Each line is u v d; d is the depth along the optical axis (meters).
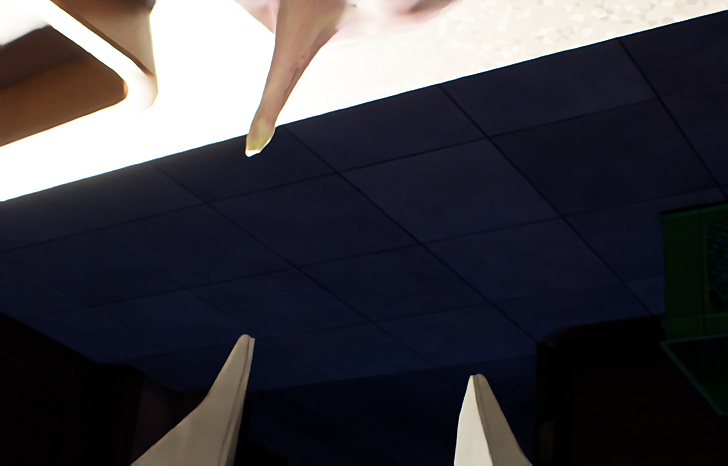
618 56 1.801
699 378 2.251
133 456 3.166
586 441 2.556
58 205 2.413
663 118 1.935
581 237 2.328
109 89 0.301
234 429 0.220
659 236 2.289
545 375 2.702
